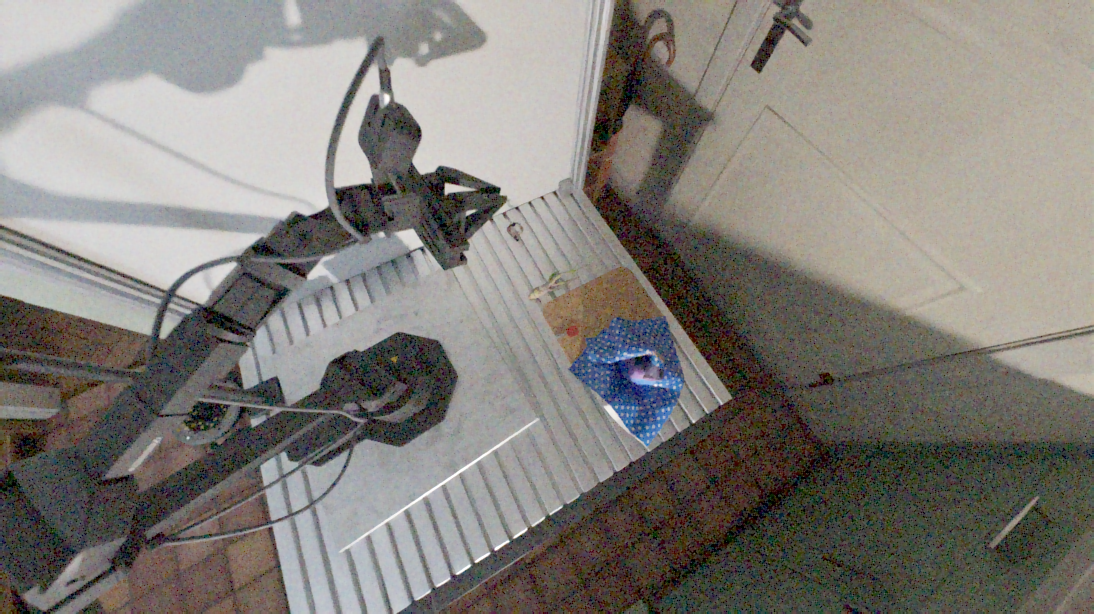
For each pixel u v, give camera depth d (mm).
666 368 654
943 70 686
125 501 265
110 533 255
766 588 938
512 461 620
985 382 856
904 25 703
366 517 570
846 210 959
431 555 563
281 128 445
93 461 258
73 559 238
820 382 1313
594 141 1402
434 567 557
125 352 1552
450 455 608
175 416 275
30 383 1493
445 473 597
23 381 1495
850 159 897
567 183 832
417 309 713
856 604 750
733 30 984
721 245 1445
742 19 950
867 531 915
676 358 693
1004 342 801
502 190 760
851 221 962
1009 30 596
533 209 848
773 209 1155
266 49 373
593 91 619
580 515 592
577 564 1280
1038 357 751
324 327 715
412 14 411
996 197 704
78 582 248
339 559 559
